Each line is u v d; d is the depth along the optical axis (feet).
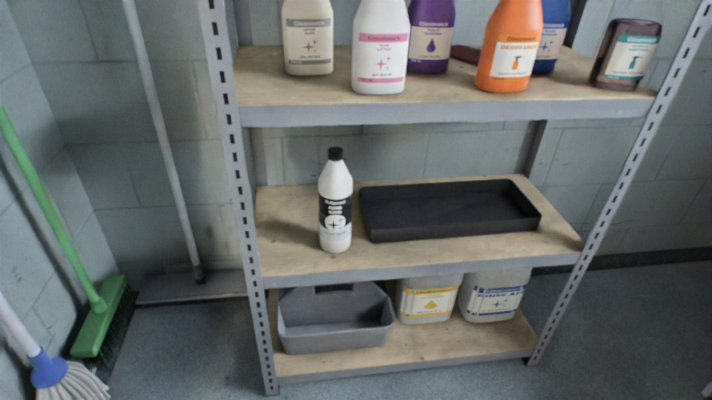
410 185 3.962
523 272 4.151
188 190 4.081
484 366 4.451
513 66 2.512
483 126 4.121
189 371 4.284
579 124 4.268
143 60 3.080
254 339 4.635
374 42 2.315
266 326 3.449
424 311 4.349
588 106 2.630
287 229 3.587
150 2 3.077
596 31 3.698
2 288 2.768
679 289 5.488
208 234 4.436
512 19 2.360
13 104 2.974
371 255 3.351
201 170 3.970
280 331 4.030
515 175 4.478
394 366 4.097
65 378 2.915
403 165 4.263
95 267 4.044
